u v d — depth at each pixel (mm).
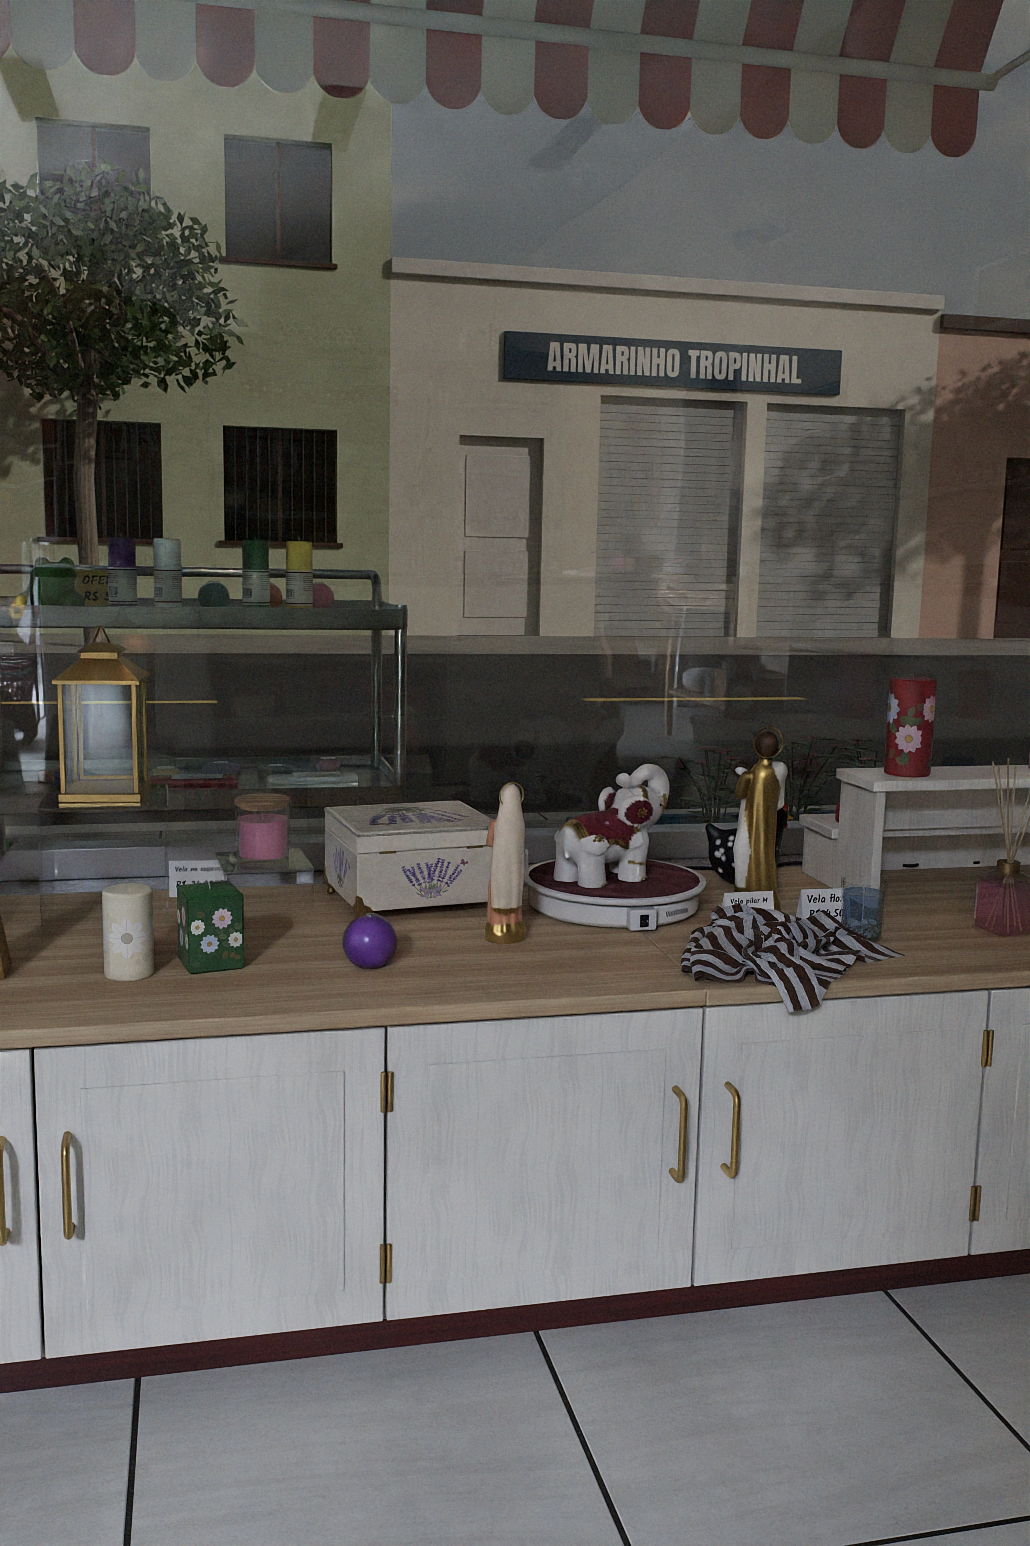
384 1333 1709
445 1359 1694
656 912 1918
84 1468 1482
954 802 2200
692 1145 1713
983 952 1861
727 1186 1734
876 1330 1778
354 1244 1629
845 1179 1770
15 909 1972
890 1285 1873
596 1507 1439
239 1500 1438
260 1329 1618
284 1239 1604
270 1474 1479
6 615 2497
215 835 4663
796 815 3086
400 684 2690
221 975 1694
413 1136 1624
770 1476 1493
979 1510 1446
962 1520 1431
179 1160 1559
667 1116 1698
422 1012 1597
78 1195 1541
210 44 3046
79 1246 1551
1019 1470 1511
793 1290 1838
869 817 2072
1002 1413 1611
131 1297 1572
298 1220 1604
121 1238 1558
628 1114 1682
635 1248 1714
